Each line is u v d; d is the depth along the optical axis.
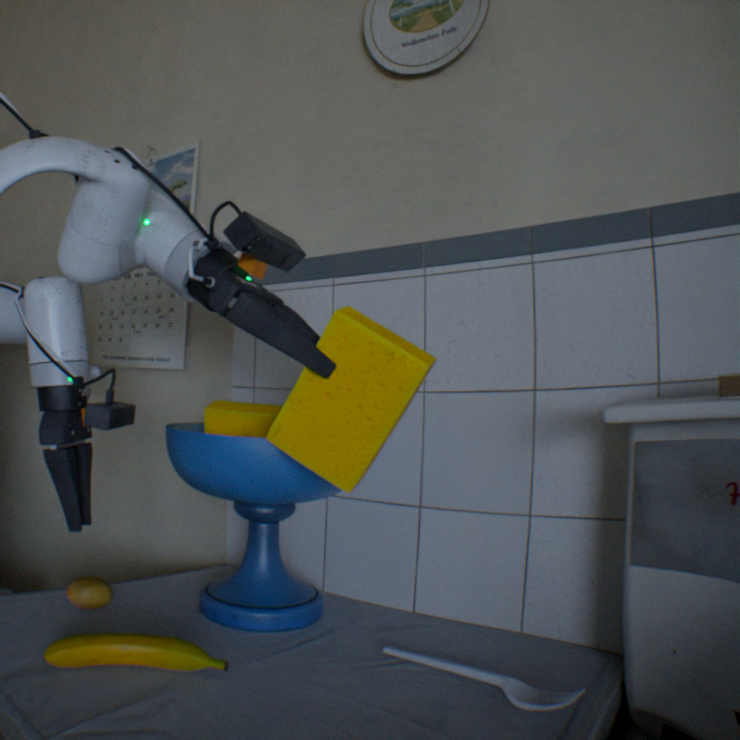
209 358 1.096
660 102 0.677
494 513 0.698
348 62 1.028
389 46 0.963
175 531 1.063
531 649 0.582
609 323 0.664
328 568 0.831
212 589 0.724
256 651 0.600
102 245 0.649
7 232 1.777
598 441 0.639
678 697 0.466
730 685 0.448
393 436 0.820
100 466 1.249
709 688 0.455
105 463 1.239
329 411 0.598
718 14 0.638
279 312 0.681
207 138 1.227
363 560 0.799
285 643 0.626
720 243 0.593
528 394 0.711
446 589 0.709
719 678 0.452
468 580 0.693
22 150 0.605
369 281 0.903
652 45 0.693
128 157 0.648
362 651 0.604
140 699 0.471
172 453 0.731
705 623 0.464
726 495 0.476
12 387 1.581
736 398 0.435
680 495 0.503
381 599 0.763
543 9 0.808
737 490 0.471
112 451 1.230
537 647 0.585
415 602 0.730
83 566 1.229
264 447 0.671
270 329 0.607
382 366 0.580
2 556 1.489
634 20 0.715
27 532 1.414
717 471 0.486
